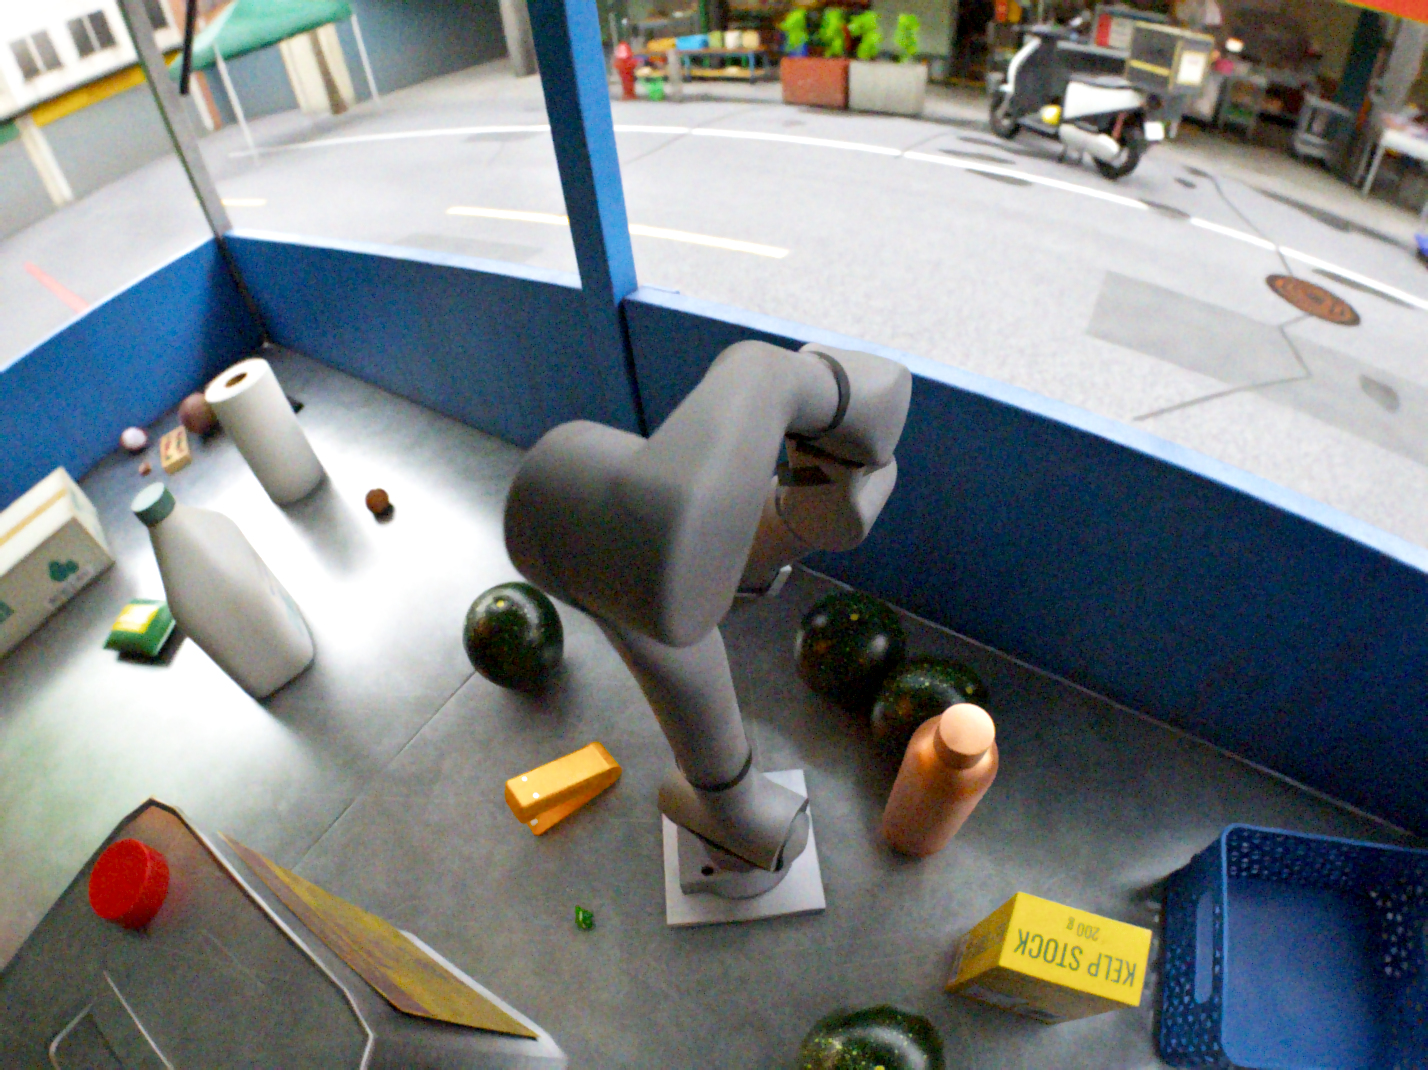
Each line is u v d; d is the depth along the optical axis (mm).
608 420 856
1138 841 555
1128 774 604
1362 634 421
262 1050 221
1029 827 583
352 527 953
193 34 955
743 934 543
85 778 660
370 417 1163
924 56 7046
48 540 831
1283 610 462
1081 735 641
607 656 763
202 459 1144
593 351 778
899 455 621
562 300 746
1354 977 412
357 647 794
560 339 799
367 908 566
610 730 697
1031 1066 435
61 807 629
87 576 912
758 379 243
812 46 8606
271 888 316
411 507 972
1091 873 542
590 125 554
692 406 227
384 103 11421
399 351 1076
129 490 1106
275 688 745
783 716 695
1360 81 6244
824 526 446
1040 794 604
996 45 6497
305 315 1229
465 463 1034
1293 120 7193
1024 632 674
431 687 747
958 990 472
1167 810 570
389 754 687
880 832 598
